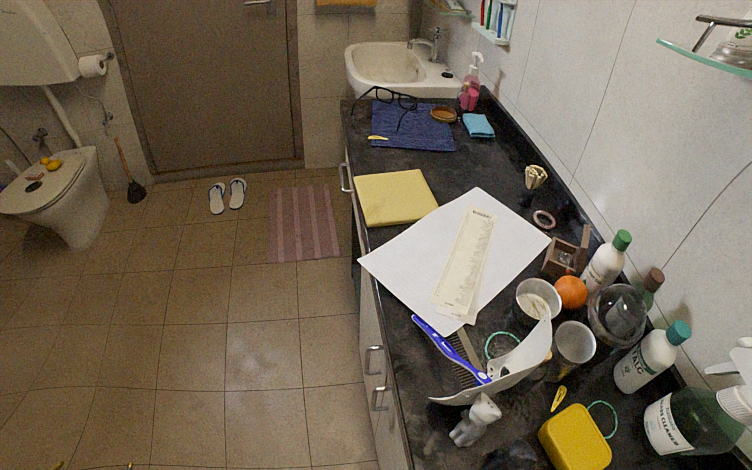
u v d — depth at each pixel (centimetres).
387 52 156.1
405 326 56.9
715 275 39.3
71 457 96.3
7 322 128.2
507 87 97.2
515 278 64.3
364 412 122.8
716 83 36.9
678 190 45.1
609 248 53.6
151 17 133.7
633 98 52.1
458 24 122.9
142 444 102.4
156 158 189.0
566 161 75.7
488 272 64.9
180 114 174.4
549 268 64.3
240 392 123.8
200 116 178.2
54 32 122.5
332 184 208.2
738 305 36.6
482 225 73.0
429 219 72.4
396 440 64.2
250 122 187.5
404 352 53.7
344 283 162.1
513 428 45.3
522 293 61.6
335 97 188.2
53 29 122.1
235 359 133.0
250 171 211.0
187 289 153.4
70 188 138.4
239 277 160.5
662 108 45.9
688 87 40.5
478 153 91.2
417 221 72.9
